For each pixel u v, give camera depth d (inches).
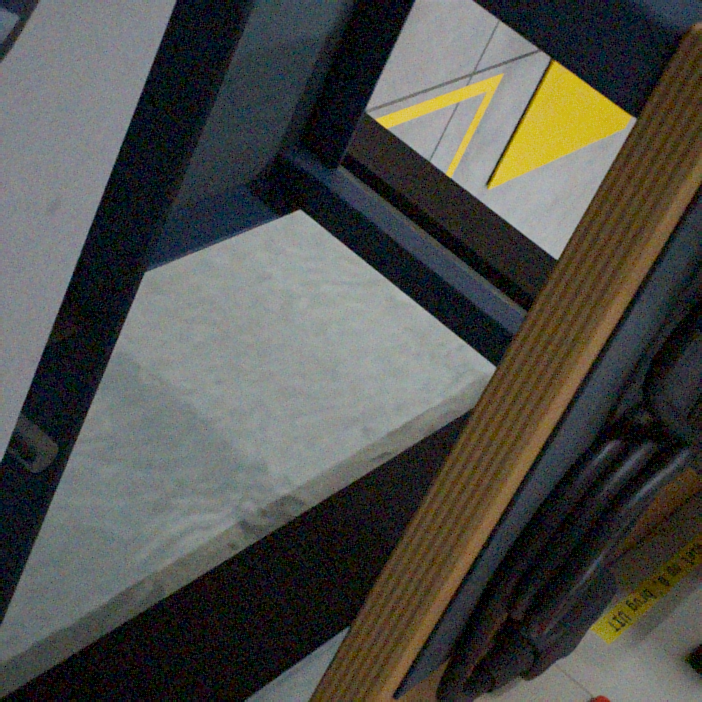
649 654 26.81
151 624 36.86
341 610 39.25
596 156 127.97
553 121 115.10
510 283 51.95
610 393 19.87
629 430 20.85
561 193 127.15
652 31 16.91
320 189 43.47
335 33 42.19
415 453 44.33
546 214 127.54
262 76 40.76
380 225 43.00
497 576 21.13
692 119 16.72
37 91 13.59
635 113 17.27
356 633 20.89
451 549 19.76
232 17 19.44
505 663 23.49
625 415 20.99
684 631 27.51
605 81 17.33
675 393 22.82
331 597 39.44
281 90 41.91
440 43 94.84
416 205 53.07
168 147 20.47
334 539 40.88
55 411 22.77
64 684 34.85
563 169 124.08
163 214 20.84
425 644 21.05
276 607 38.57
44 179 14.46
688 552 29.01
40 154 14.18
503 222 54.22
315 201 43.66
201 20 19.69
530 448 18.96
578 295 17.94
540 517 20.69
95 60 13.93
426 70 95.66
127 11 13.85
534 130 113.42
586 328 18.00
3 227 14.44
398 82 93.87
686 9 17.21
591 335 18.02
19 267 15.03
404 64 93.03
